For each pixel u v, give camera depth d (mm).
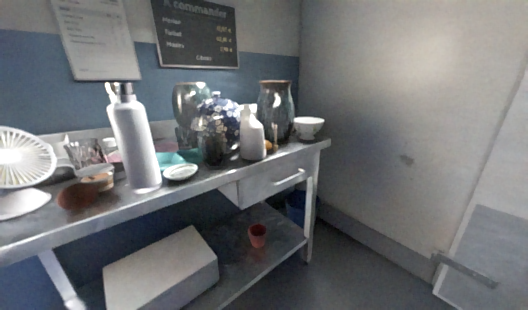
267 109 819
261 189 760
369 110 1183
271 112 816
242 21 1130
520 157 730
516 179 750
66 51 723
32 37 671
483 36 781
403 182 1134
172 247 951
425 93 961
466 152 899
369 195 1314
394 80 1048
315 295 1095
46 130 749
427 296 1084
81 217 425
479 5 770
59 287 836
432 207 1053
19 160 425
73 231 409
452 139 925
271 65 1342
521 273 799
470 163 898
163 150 822
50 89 728
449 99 900
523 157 724
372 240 1362
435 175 1009
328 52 1295
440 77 906
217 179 604
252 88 1293
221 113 684
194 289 850
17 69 668
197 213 1274
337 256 1335
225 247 1130
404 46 981
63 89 749
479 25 782
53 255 795
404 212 1169
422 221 1106
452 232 1012
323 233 1535
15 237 372
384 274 1208
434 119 959
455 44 844
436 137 969
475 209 860
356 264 1276
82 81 776
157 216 1110
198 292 870
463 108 872
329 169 1517
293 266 1267
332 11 1212
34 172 436
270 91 812
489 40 771
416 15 918
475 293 931
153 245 964
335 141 1416
